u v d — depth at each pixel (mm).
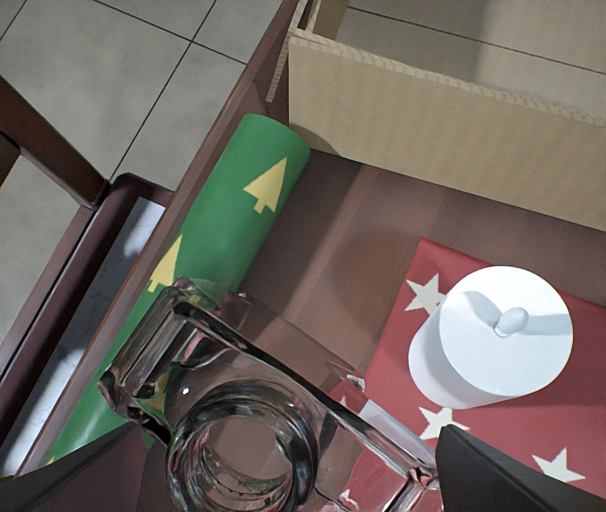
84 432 315
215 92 1240
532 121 297
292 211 379
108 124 1234
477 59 392
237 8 1280
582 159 310
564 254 366
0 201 1207
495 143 319
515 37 394
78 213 738
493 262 367
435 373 288
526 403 348
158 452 351
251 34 1265
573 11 397
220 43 1264
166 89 1246
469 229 372
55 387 672
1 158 579
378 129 339
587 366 351
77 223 736
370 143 352
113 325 367
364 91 316
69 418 326
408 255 370
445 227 373
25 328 710
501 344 255
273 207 350
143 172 1209
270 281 370
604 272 363
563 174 324
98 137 1229
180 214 381
